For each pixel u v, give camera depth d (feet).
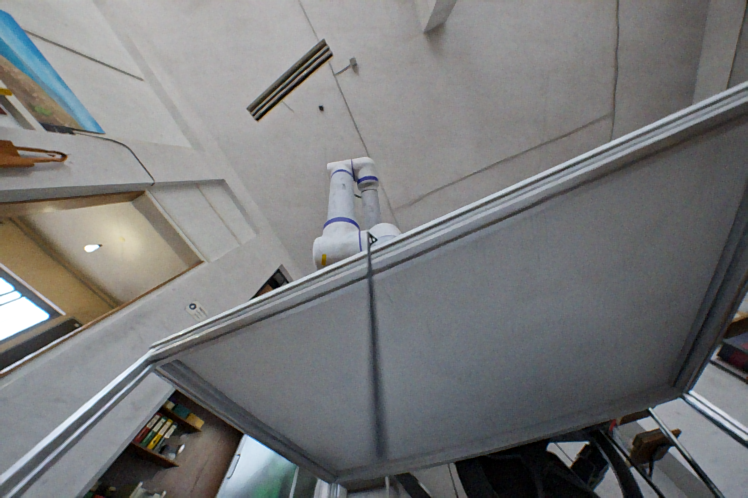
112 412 3.263
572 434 2.983
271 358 1.966
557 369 2.178
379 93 8.517
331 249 2.065
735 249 1.480
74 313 7.769
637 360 2.178
